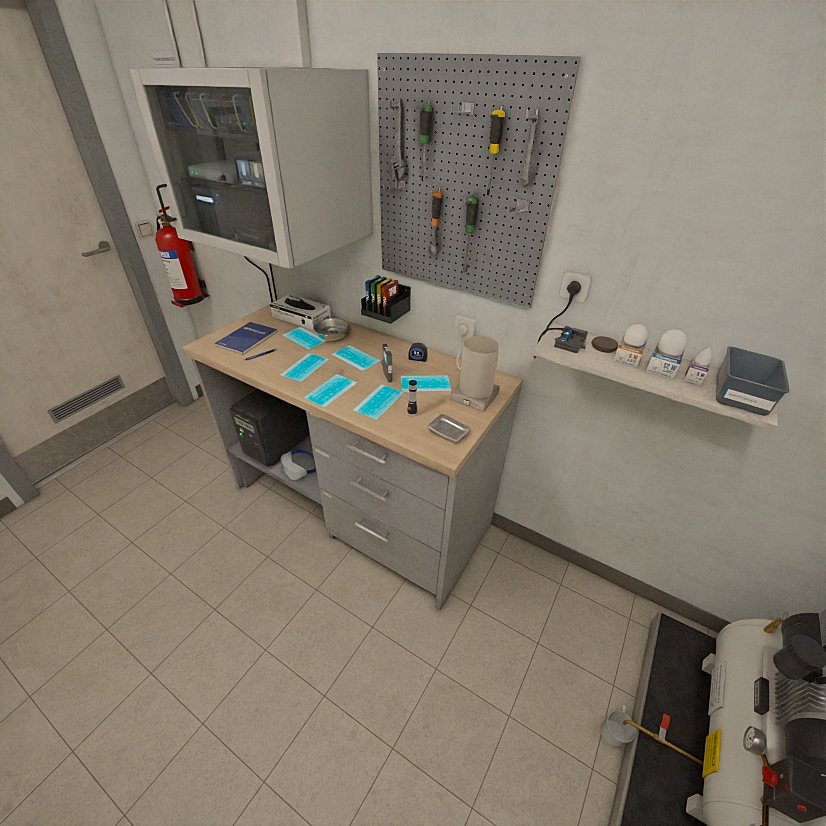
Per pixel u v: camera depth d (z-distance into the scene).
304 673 1.618
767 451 1.286
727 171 1.000
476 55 1.126
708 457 1.396
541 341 1.339
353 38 1.286
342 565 1.975
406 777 1.380
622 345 1.218
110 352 2.406
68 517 2.138
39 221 1.923
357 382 1.580
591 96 1.062
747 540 1.475
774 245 1.025
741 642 1.338
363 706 1.537
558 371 1.524
